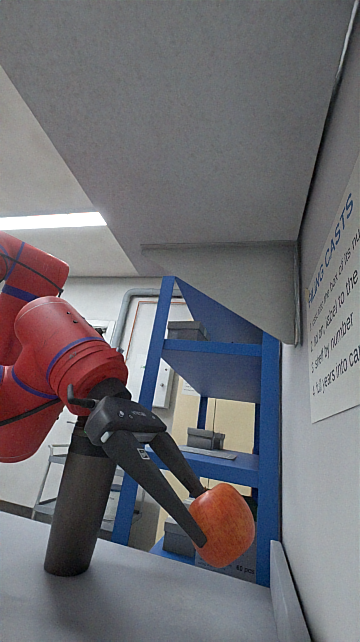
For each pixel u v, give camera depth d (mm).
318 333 259
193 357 688
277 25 203
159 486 259
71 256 3036
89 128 294
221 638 302
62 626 284
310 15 196
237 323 1086
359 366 156
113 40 224
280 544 429
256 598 388
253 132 273
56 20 218
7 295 814
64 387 350
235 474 520
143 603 339
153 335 674
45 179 2079
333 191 234
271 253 414
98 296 3259
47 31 225
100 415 285
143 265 528
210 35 213
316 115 252
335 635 184
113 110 273
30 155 1903
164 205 378
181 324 716
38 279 839
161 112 268
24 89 268
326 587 207
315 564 241
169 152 305
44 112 285
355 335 165
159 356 648
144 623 305
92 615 305
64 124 294
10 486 2665
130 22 213
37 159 1925
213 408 1971
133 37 220
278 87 237
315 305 277
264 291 392
